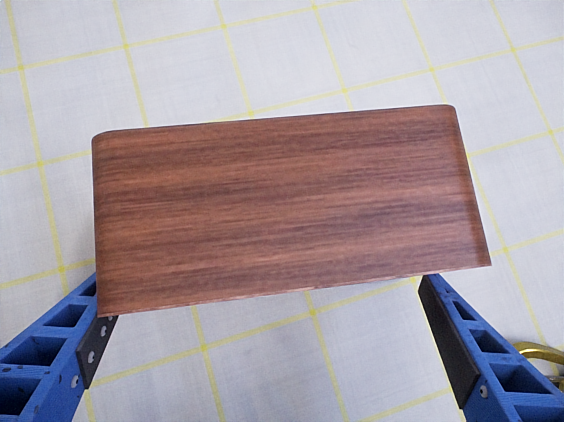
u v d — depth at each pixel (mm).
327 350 163
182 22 189
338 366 162
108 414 151
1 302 156
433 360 166
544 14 209
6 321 155
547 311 175
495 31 204
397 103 190
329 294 168
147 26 187
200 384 156
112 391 153
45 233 163
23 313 156
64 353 88
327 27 195
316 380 160
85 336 93
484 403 91
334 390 160
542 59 203
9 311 155
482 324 108
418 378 164
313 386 160
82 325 95
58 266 161
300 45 192
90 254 163
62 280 160
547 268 180
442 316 113
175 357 157
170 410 153
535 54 203
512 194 186
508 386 101
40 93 175
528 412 87
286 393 158
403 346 166
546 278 178
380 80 192
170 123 178
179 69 184
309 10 197
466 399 98
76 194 167
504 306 174
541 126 195
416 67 195
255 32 191
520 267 178
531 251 181
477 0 207
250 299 165
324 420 158
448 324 109
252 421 155
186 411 154
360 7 200
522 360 97
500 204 184
